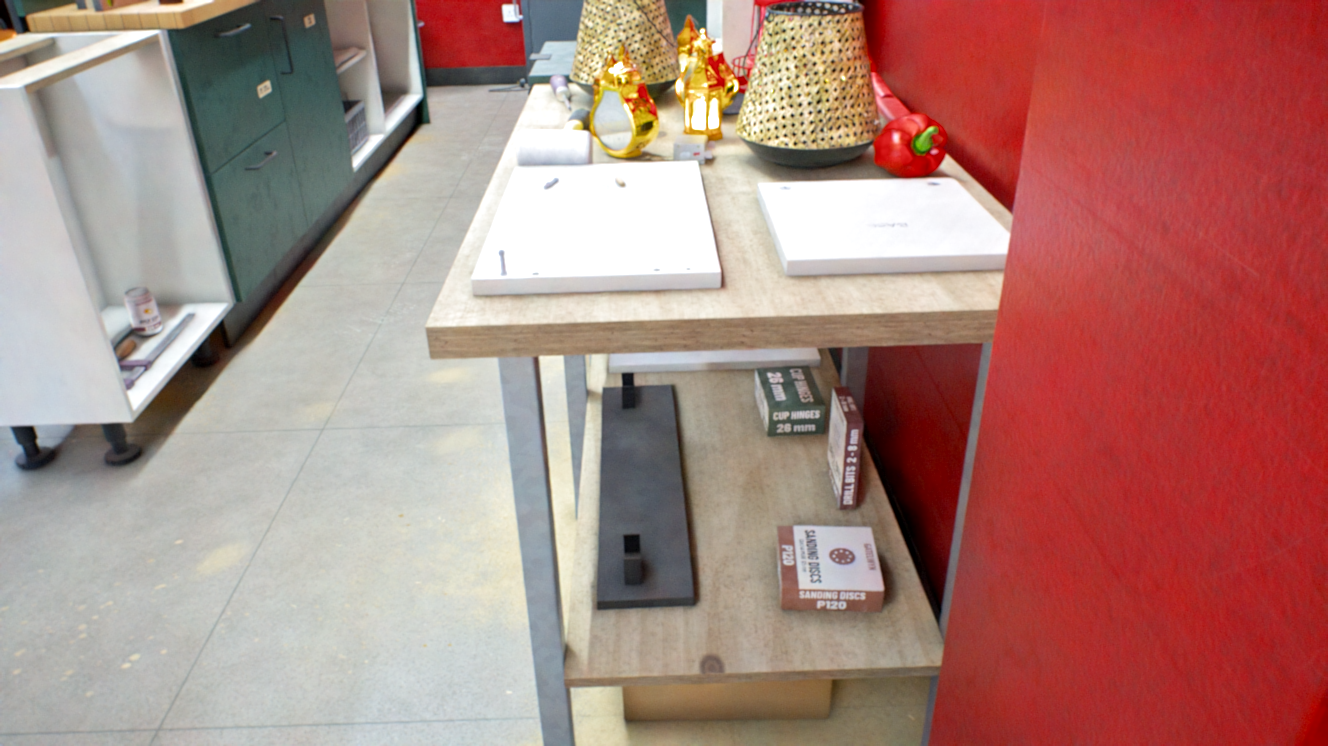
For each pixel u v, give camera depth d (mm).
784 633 1238
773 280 970
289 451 2194
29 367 1997
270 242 2812
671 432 1652
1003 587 843
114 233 2465
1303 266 444
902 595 1297
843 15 1216
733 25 1826
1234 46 490
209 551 1875
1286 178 454
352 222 3617
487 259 991
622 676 1180
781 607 1275
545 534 1109
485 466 2120
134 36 2180
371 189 3987
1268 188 467
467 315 912
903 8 1640
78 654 1633
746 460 1598
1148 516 591
